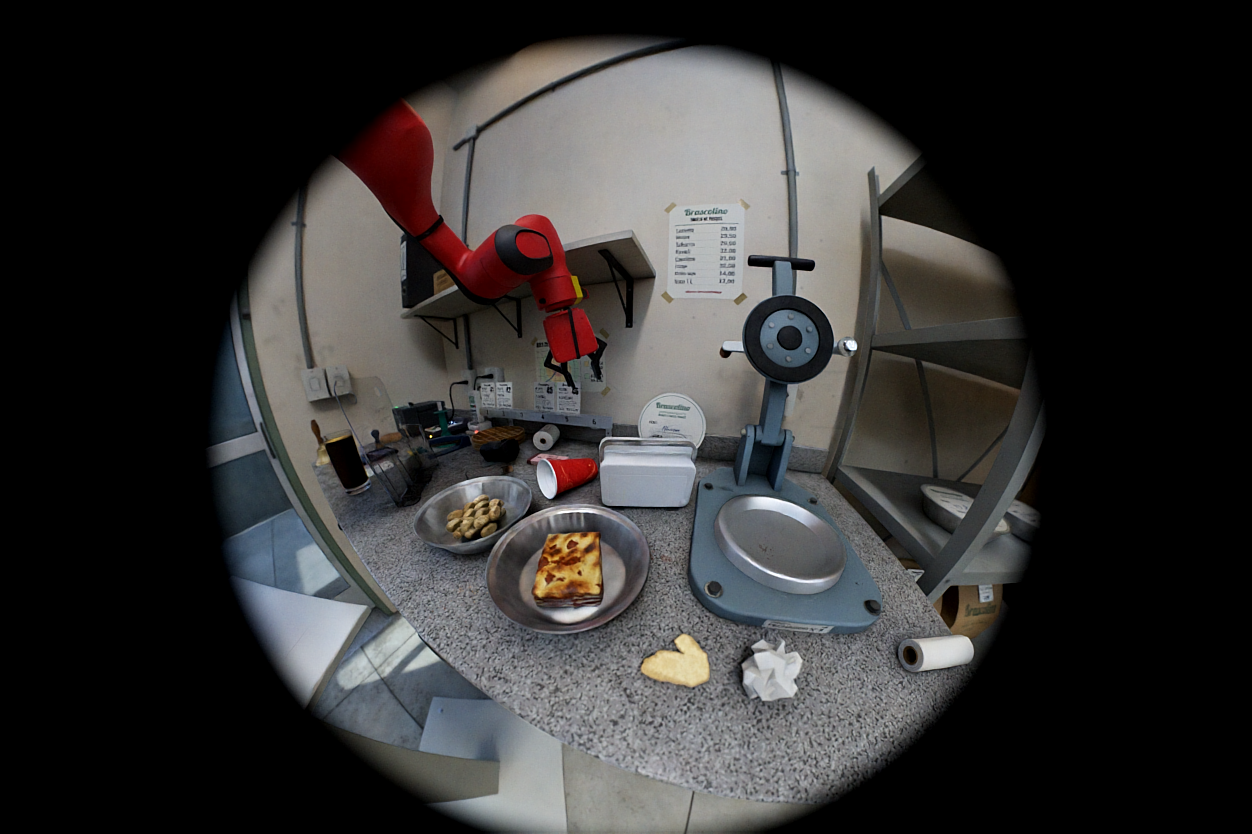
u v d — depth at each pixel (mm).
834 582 185
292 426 398
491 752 351
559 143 440
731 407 611
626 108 343
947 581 142
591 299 631
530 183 526
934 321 315
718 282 502
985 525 110
